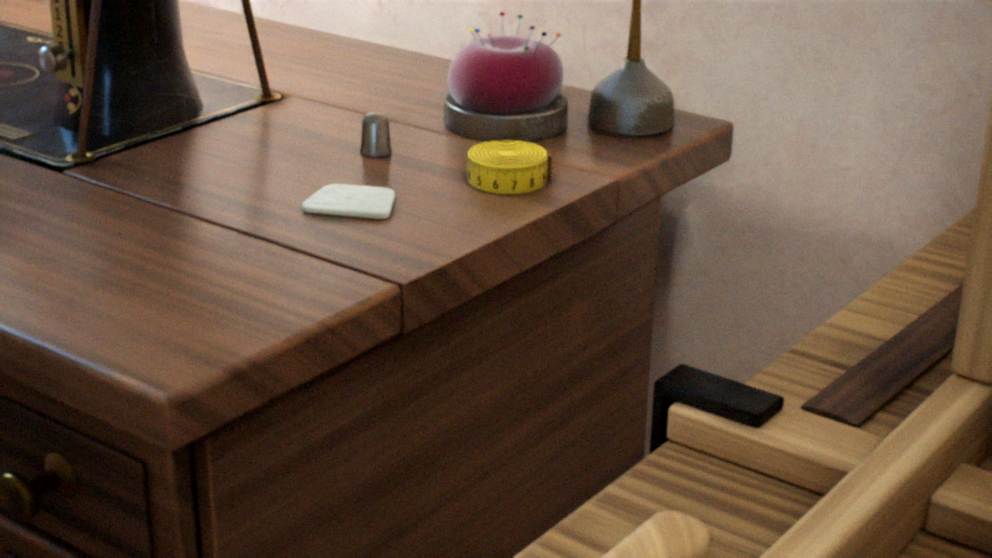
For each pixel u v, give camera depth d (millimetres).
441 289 734
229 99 960
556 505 905
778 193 986
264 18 1217
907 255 944
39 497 709
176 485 649
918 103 909
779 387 663
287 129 913
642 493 582
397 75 1020
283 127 916
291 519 705
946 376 675
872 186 944
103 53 884
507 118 889
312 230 767
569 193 820
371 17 1149
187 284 705
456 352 779
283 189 820
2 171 840
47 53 868
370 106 957
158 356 637
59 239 752
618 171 853
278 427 681
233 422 656
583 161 868
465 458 812
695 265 1042
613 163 865
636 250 905
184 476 651
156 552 670
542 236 795
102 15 876
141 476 654
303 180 833
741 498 580
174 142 888
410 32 1130
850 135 942
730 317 1038
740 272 1022
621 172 852
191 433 618
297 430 692
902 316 731
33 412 691
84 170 843
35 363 652
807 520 500
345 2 1160
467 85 892
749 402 604
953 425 561
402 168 853
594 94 915
